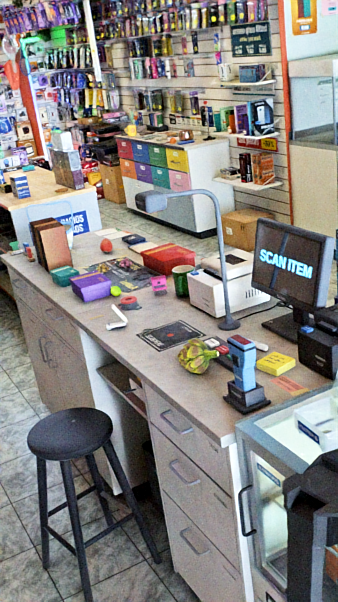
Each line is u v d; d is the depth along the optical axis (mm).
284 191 5467
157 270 2671
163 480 2113
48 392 3294
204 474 1783
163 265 2600
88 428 2242
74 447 2144
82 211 4407
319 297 1830
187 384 1813
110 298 2476
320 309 1844
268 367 1806
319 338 1743
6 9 8380
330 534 776
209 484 1773
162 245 2786
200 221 6073
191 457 1827
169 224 6649
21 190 4318
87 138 8271
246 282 2192
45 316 2829
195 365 1814
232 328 2091
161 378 1862
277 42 4942
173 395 1768
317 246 1806
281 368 1796
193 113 6058
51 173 5059
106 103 7535
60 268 2719
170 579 2406
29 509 2868
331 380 1739
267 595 1711
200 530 1963
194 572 2134
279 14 4824
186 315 2245
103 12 6875
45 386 3313
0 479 3095
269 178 5409
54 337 2806
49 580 2473
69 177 4405
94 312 2369
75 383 2737
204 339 2057
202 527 1930
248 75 5093
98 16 7019
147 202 1880
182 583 2382
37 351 3212
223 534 1799
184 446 1848
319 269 1811
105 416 2295
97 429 2227
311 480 818
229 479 1648
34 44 8833
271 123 5229
